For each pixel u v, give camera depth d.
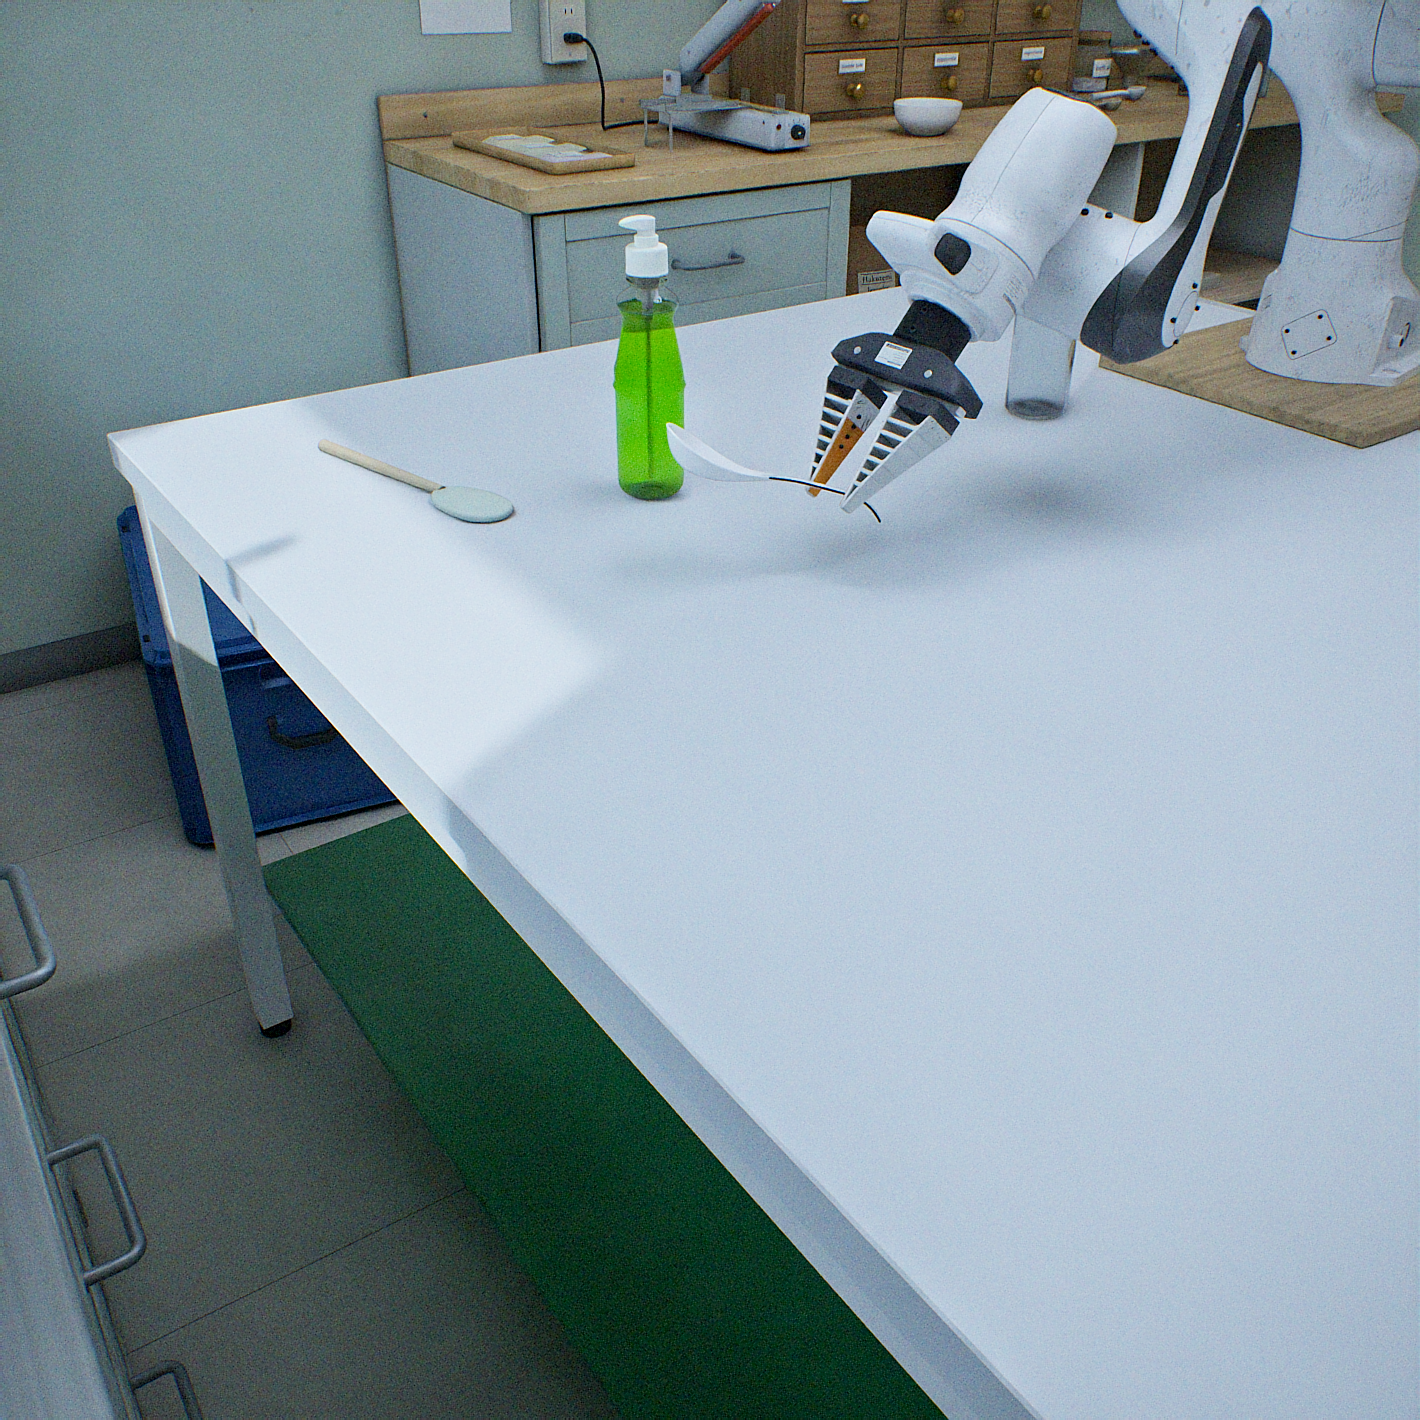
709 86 2.643
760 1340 1.078
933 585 1.023
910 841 0.744
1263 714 0.863
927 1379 0.538
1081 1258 0.516
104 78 2.085
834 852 0.735
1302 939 0.675
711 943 0.670
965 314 0.975
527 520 1.127
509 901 0.779
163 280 2.256
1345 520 1.135
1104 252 1.007
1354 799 0.781
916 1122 0.573
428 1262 1.404
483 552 1.071
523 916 0.737
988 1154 0.558
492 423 1.335
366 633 0.952
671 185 2.080
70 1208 0.976
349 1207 1.462
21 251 2.123
